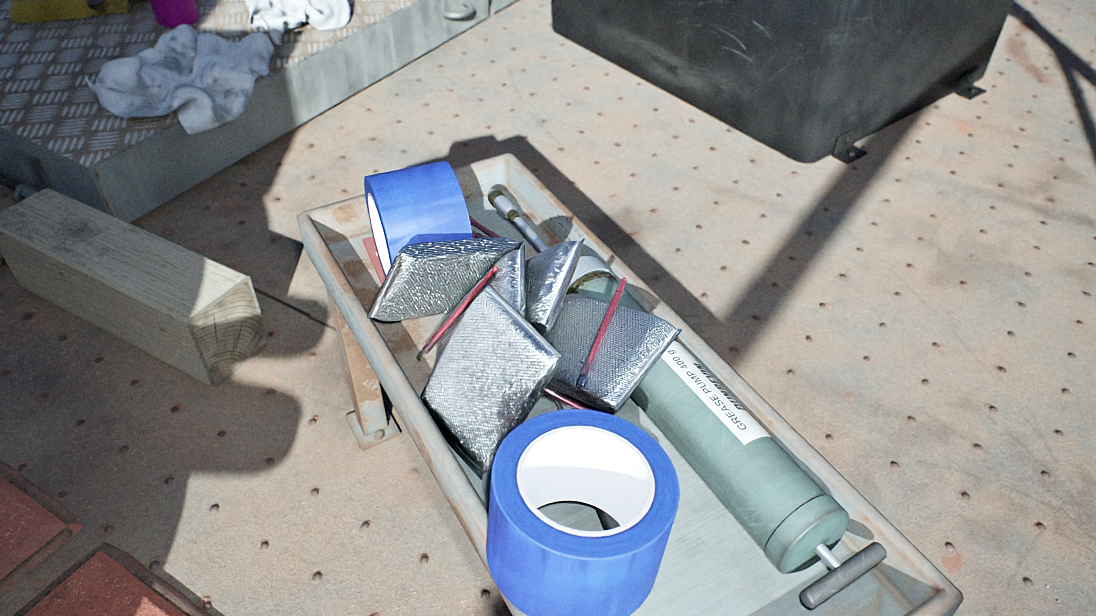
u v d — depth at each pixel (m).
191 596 0.819
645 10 1.585
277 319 1.126
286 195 1.355
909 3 1.344
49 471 0.932
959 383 1.048
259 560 0.849
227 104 1.334
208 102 1.284
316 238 0.758
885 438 0.979
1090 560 0.858
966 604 0.820
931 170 1.431
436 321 0.729
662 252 1.248
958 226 1.306
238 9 1.609
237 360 1.046
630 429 0.511
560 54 1.770
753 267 1.222
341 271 0.725
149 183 1.272
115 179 1.220
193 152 1.322
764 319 1.136
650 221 1.308
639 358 0.584
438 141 1.490
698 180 1.400
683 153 1.466
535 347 0.565
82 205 1.119
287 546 0.862
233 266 1.213
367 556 0.854
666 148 1.478
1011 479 0.936
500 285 0.633
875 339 1.108
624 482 0.519
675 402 0.593
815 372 1.060
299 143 1.480
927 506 0.907
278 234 1.274
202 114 1.285
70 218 1.096
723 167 1.432
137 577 0.823
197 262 1.028
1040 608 0.817
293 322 1.122
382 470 0.937
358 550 0.859
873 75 1.398
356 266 0.787
